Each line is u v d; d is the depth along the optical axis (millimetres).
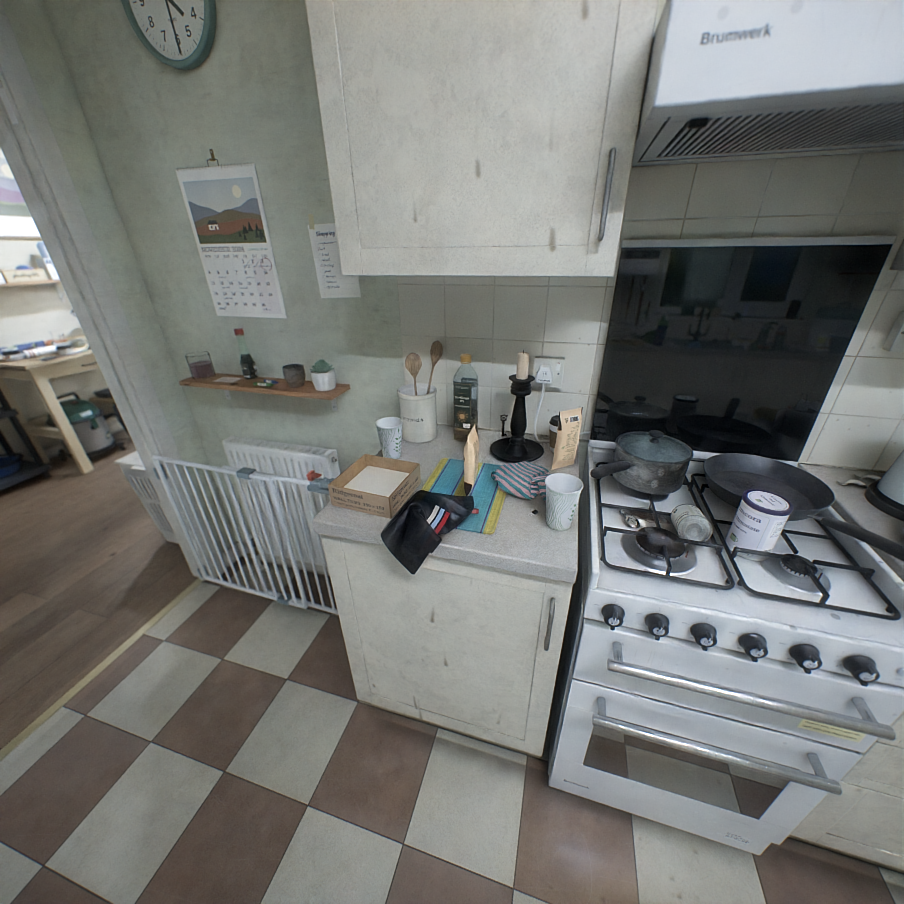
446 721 1168
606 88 633
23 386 2888
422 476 1060
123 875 1018
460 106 697
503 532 849
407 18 663
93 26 1101
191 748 1276
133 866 1033
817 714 660
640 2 579
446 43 663
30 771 1225
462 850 1052
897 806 817
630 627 776
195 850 1059
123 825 1107
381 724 1333
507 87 667
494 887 991
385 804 1141
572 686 890
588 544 860
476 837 1075
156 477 1645
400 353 1295
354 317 1282
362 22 682
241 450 1591
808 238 859
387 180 784
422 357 1271
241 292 1349
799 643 684
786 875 1003
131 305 1424
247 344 1452
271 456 1561
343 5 678
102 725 1341
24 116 1092
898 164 789
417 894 982
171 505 1708
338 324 1310
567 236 741
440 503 853
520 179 721
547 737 1291
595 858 1035
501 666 979
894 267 852
